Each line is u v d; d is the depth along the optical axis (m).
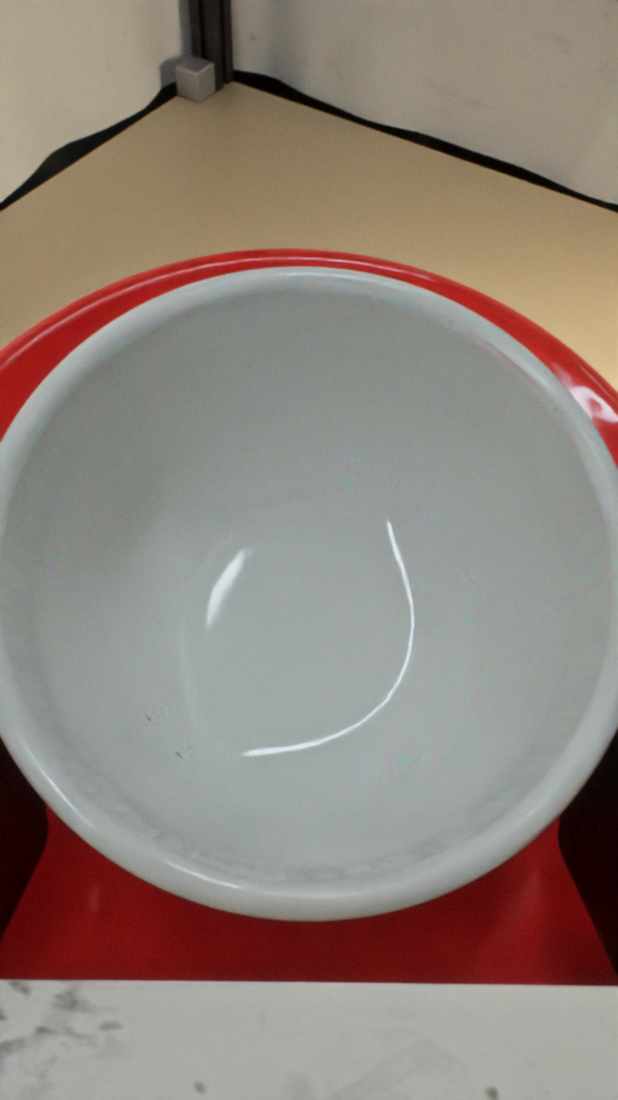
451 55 0.657
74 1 0.610
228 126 0.713
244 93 0.750
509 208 0.655
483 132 0.689
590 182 0.662
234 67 0.775
